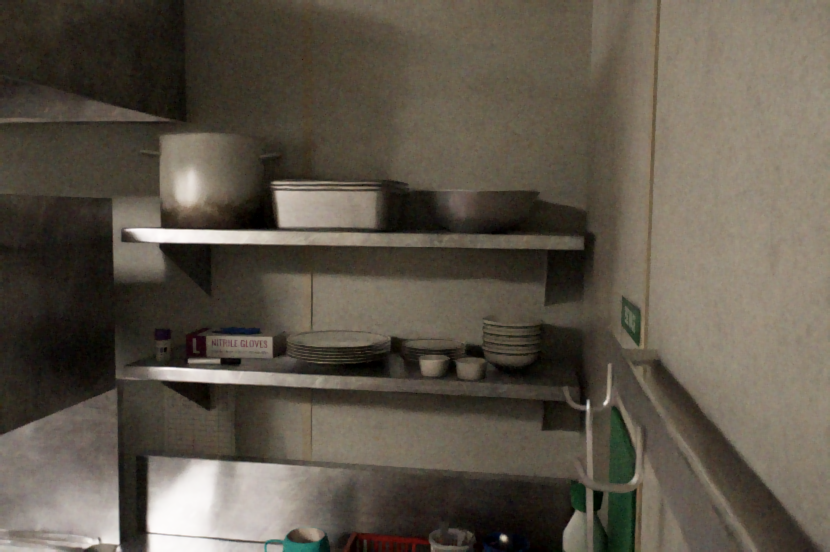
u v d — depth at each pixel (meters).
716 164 0.540
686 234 0.642
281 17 2.087
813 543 0.339
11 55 1.435
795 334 0.368
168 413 2.218
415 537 1.957
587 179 1.973
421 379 1.759
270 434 2.185
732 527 0.303
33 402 1.747
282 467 2.119
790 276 0.377
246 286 2.163
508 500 2.018
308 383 1.803
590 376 1.695
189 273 2.045
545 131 1.992
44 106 2.193
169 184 1.868
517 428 2.063
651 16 0.886
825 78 0.338
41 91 2.191
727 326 0.498
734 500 0.471
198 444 2.209
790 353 0.374
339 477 2.093
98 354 1.999
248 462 2.137
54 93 2.185
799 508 0.358
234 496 2.150
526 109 1.996
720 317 0.517
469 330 2.065
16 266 1.678
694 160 0.617
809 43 0.360
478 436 2.083
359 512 2.091
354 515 2.094
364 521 2.090
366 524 2.090
